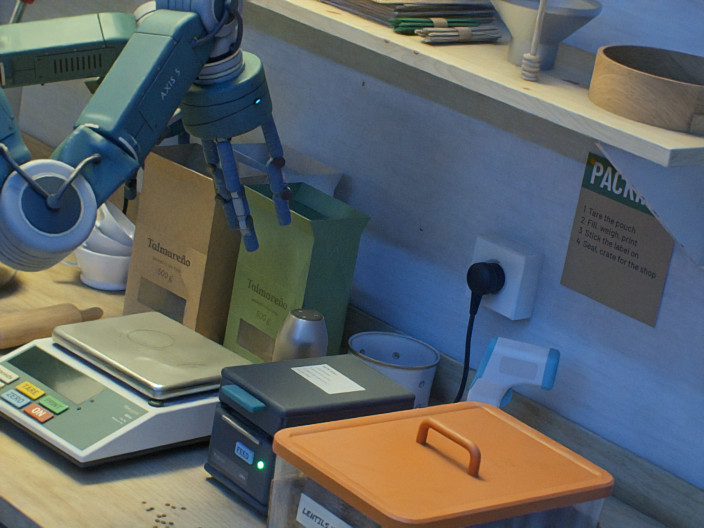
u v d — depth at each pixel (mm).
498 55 2263
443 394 2596
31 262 1992
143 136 2063
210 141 2261
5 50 2478
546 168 2449
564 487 2019
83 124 2041
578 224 2417
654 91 2043
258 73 2175
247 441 2175
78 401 2262
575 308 2434
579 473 2067
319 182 2649
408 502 1925
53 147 3196
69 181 1969
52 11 3172
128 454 2229
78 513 2110
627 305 2372
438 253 2595
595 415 2425
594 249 2402
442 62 2184
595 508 2358
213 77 2163
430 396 2611
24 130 3257
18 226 1950
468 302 2564
